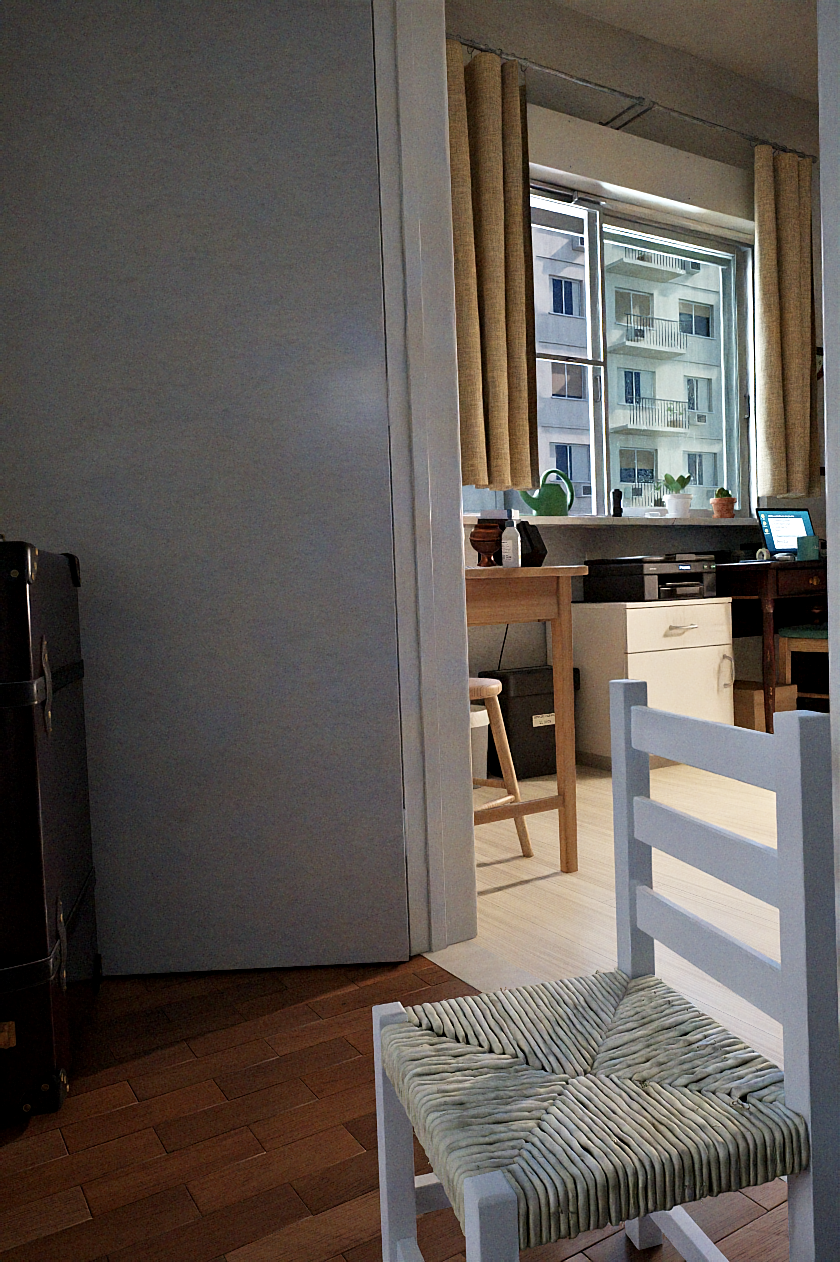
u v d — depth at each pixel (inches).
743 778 29.84
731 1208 39.95
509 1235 24.16
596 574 136.32
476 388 120.83
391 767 66.30
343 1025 58.13
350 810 66.36
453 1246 38.30
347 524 65.42
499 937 71.64
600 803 113.49
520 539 84.82
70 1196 42.46
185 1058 54.74
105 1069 53.82
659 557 130.20
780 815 27.29
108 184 63.89
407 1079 30.69
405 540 67.70
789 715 26.68
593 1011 35.01
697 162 152.11
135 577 65.18
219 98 63.83
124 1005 62.19
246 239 64.32
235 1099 50.09
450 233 69.61
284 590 65.51
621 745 36.88
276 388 64.84
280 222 64.33
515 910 77.43
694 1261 33.78
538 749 130.01
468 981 63.82
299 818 66.28
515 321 125.57
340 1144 45.65
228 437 64.91
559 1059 32.02
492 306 122.14
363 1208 40.87
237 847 66.26
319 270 64.55
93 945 62.54
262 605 65.51
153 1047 56.23
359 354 64.89
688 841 33.15
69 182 63.81
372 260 64.62
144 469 64.85
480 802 116.42
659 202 149.89
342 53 63.92
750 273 168.70
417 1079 30.42
